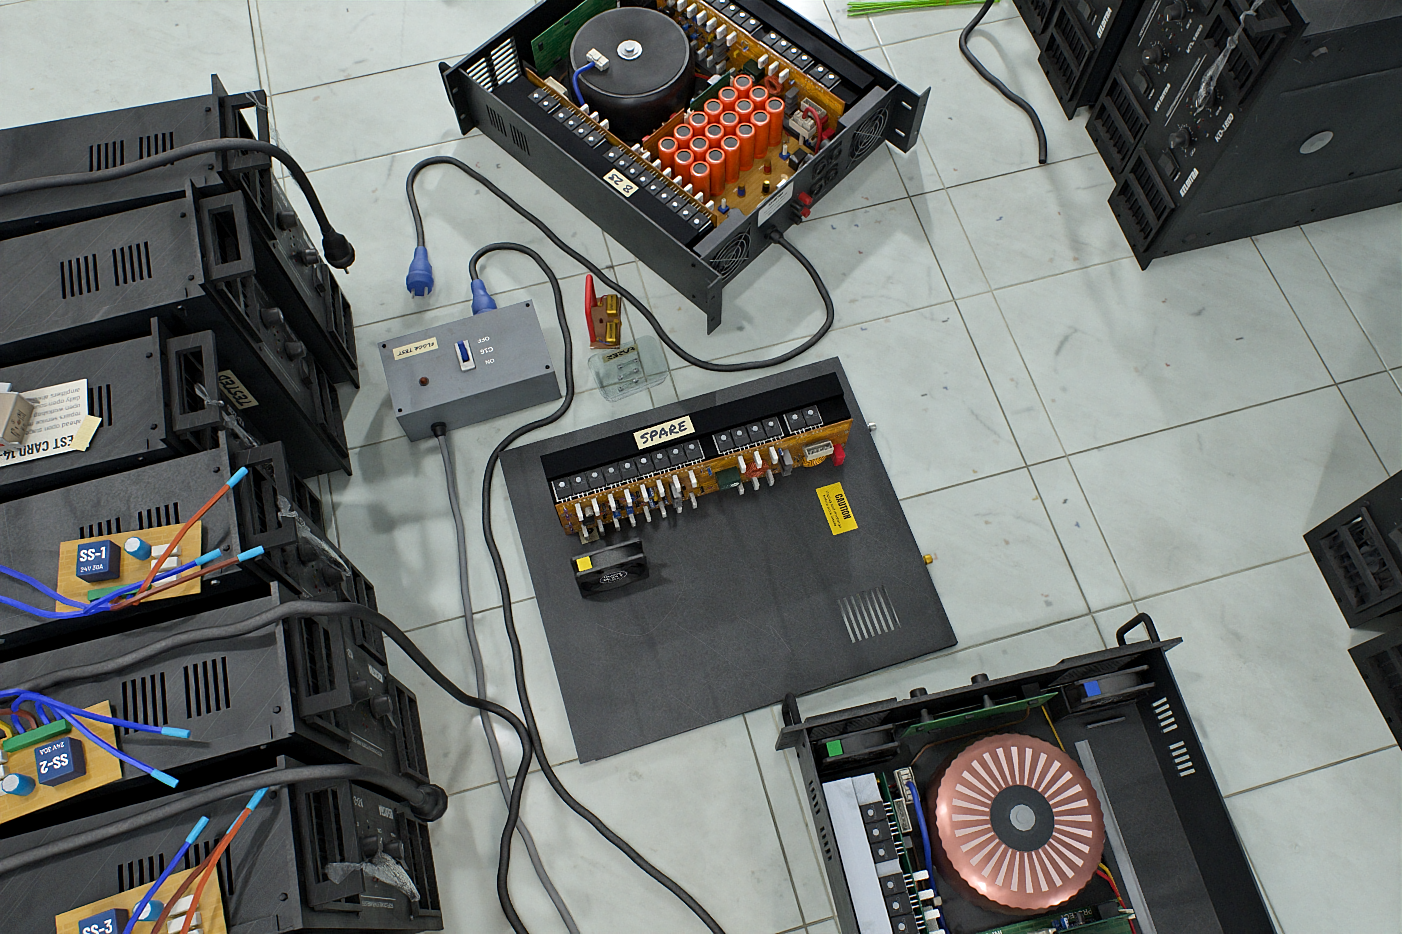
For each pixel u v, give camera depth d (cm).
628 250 171.2
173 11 193.2
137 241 115.4
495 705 141.6
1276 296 168.2
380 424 160.0
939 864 129.1
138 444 105.4
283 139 181.5
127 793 96.9
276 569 105.4
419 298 168.8
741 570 149.1
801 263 166.9
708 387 162.2
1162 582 149.7
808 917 132.7
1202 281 169.4
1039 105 183.7
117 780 92.6
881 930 120.4
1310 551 151.4
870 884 122.3
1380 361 163.5
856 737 129.5
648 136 172.1
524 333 155.7
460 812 137.8
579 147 164.6
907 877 125.3
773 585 148.2
